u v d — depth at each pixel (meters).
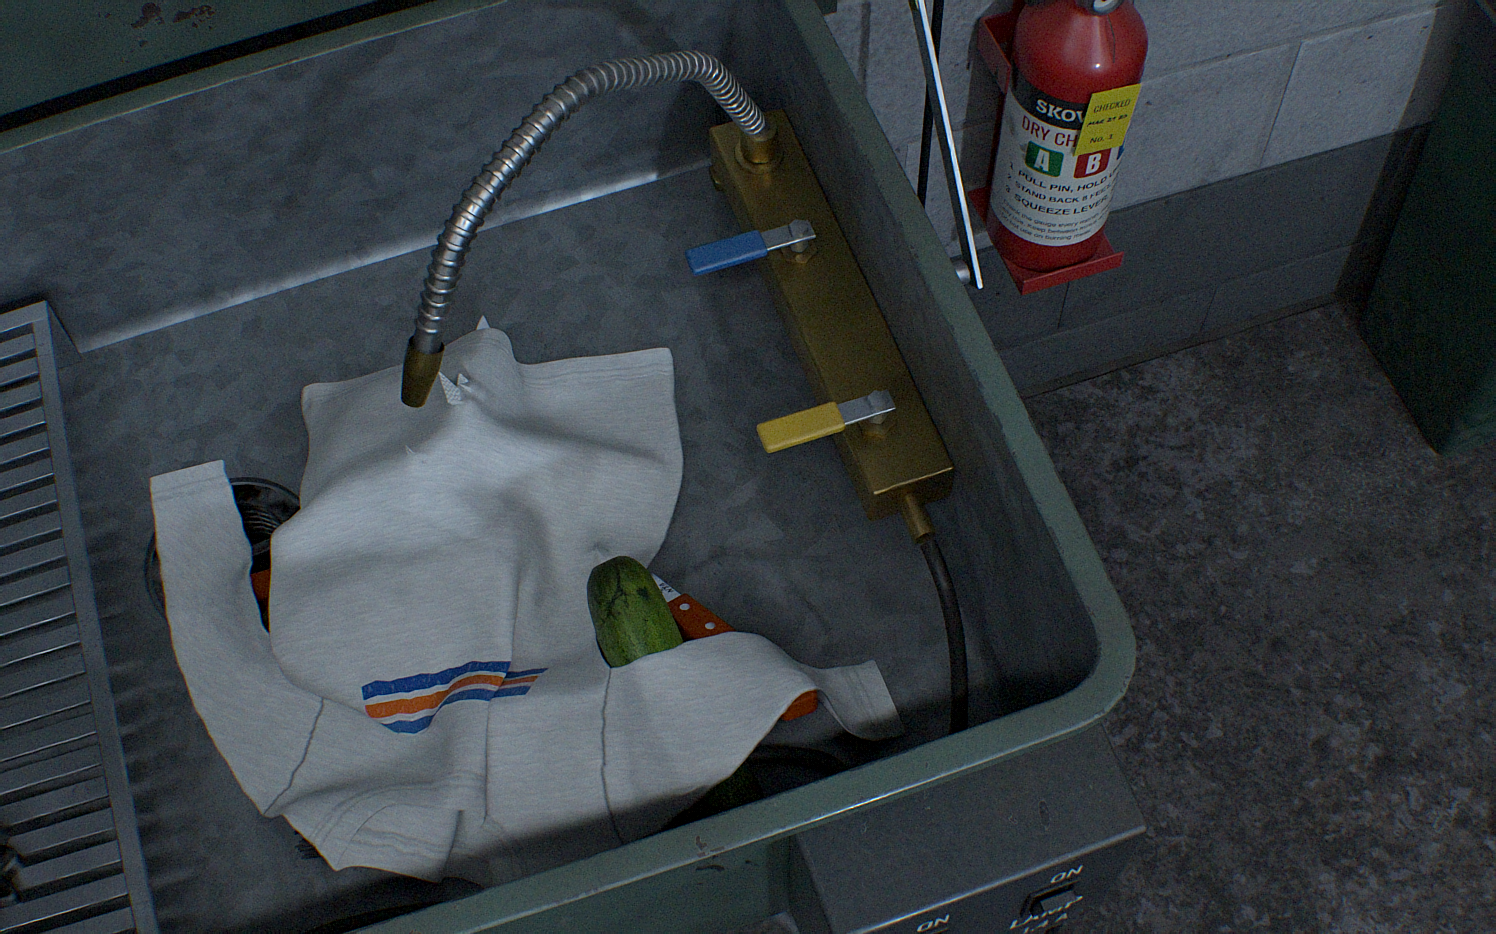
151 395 1.137
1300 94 1.651
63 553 0.997
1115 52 1.316
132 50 0.980
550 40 1.078
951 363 0.929
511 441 1.053
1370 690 1.790
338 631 1.000
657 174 1.218
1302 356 2.001
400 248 1.189
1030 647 0.947
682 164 1.220
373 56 1.036
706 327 1.156
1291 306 2.039
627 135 1.182
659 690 0.945
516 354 1.148
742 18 1.117
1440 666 1.801
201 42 0.998
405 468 1.022
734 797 0.944
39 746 0.936
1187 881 1.693
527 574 1.031
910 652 1.038
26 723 1.020
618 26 1.089
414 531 1.016
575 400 1.124
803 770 1.002
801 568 1.067
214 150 1.054
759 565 1.068
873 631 1.045
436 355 0.875
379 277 1.181
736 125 1.111
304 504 1.062
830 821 0.791
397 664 1.008
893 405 0.980
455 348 1.107
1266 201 1.806
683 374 1.138
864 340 1.027
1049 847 0.796
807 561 1.069
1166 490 1.915
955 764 0.791
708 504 1.090
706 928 0.930
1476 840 1.703
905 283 0.969
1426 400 1.908
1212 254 1.864
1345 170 1.806
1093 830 0.800
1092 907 0.917
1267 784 1.742
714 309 1.163
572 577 1.059
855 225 1.036
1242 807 1.730
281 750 1.008
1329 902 1.677
